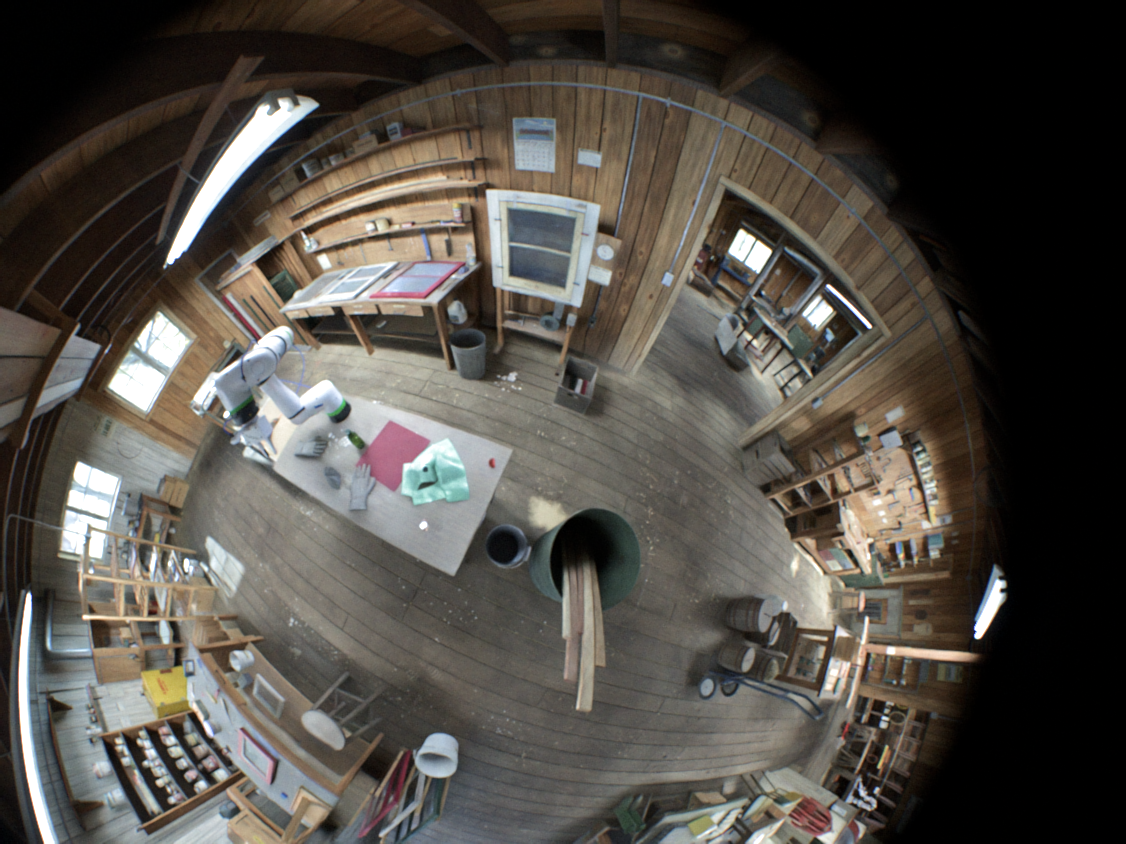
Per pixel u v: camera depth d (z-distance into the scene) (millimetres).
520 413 2017
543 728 1292
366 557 1862
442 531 1064
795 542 1056
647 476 1710
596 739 1161
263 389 893
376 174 792
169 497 2249
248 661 1432
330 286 1843
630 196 474
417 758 1147
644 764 915
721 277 2116
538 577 1387
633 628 1414
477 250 1500
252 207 894
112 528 1319
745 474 1486
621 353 1843
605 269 965
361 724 1458
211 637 1297
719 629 1184
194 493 2510
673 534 1542
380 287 1556
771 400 1578
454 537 1050
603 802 831
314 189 876
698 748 768
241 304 2025
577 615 941
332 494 1191
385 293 1505
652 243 711
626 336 1635
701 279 2109
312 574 1884
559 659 1456
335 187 894
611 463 1789
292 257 1681
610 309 1483
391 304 1548
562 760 1145
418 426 1224
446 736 1350
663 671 1232
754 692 744
